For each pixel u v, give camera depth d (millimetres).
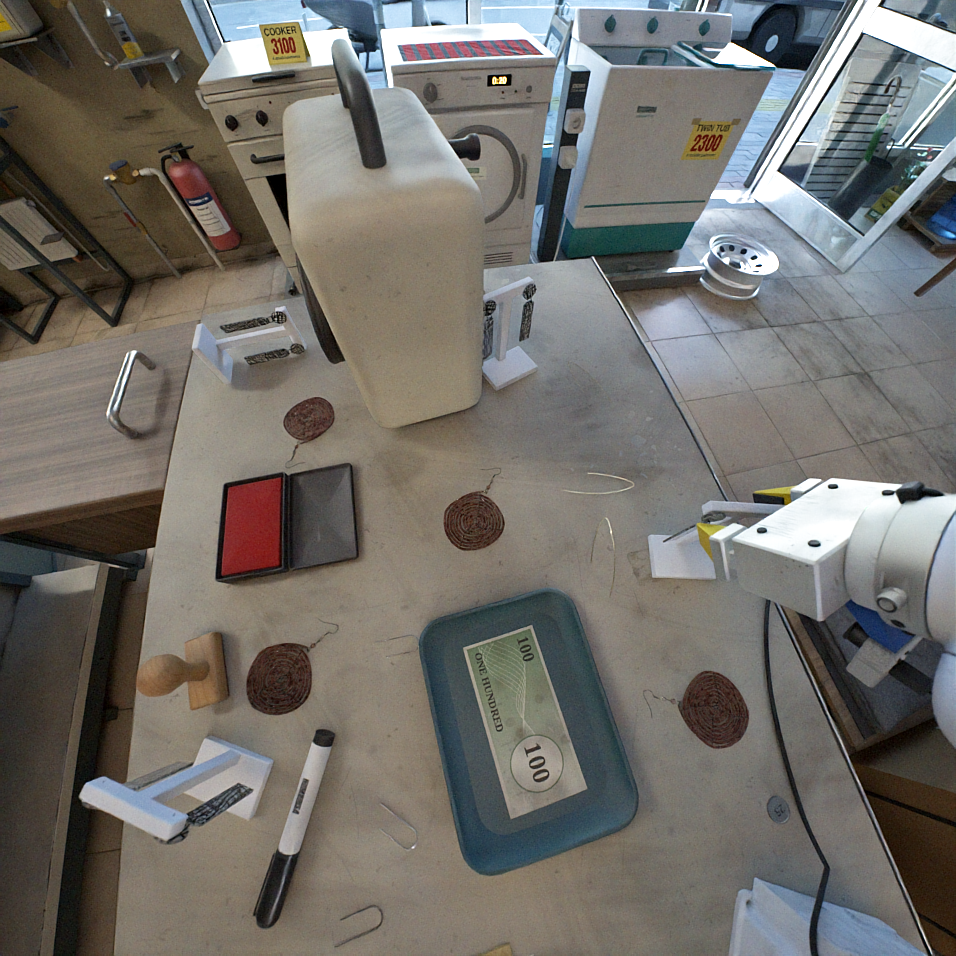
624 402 435
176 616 322
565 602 322
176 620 320
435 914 233
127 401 437
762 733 284
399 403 349
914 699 952
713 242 1934
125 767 981
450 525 364
